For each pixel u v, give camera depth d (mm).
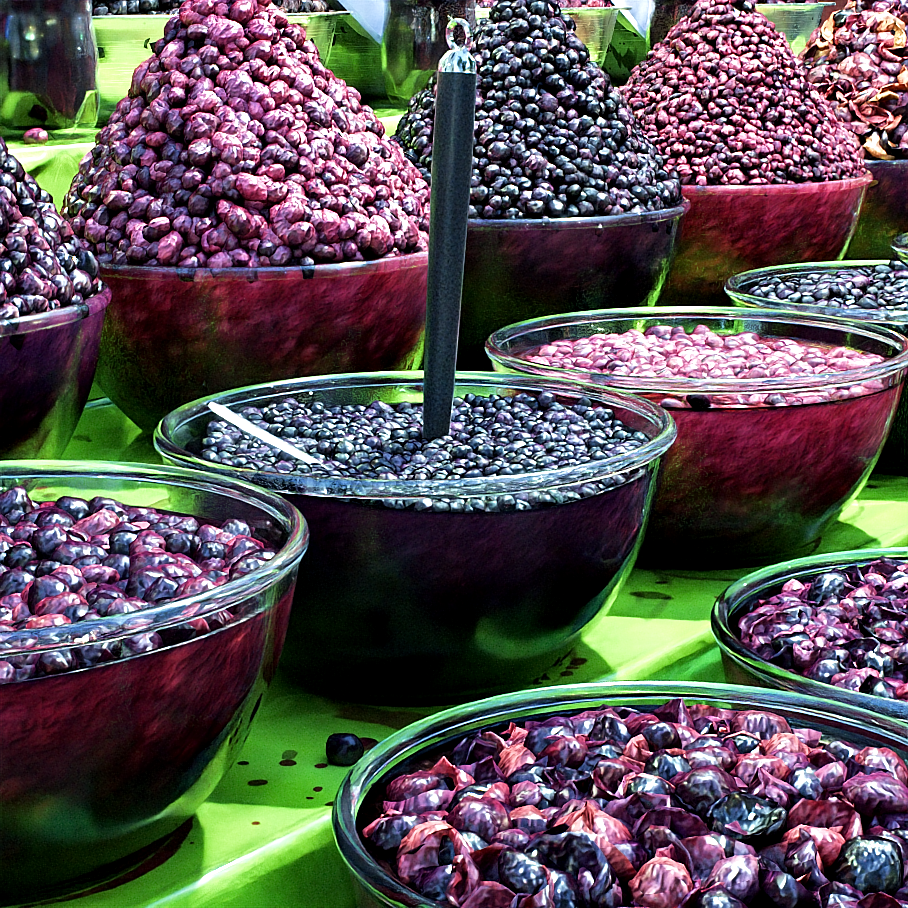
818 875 709
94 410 1314
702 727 857
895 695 899
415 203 1188
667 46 1640
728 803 746
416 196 1205
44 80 1309
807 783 777
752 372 1172
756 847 739
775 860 731
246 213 1118
